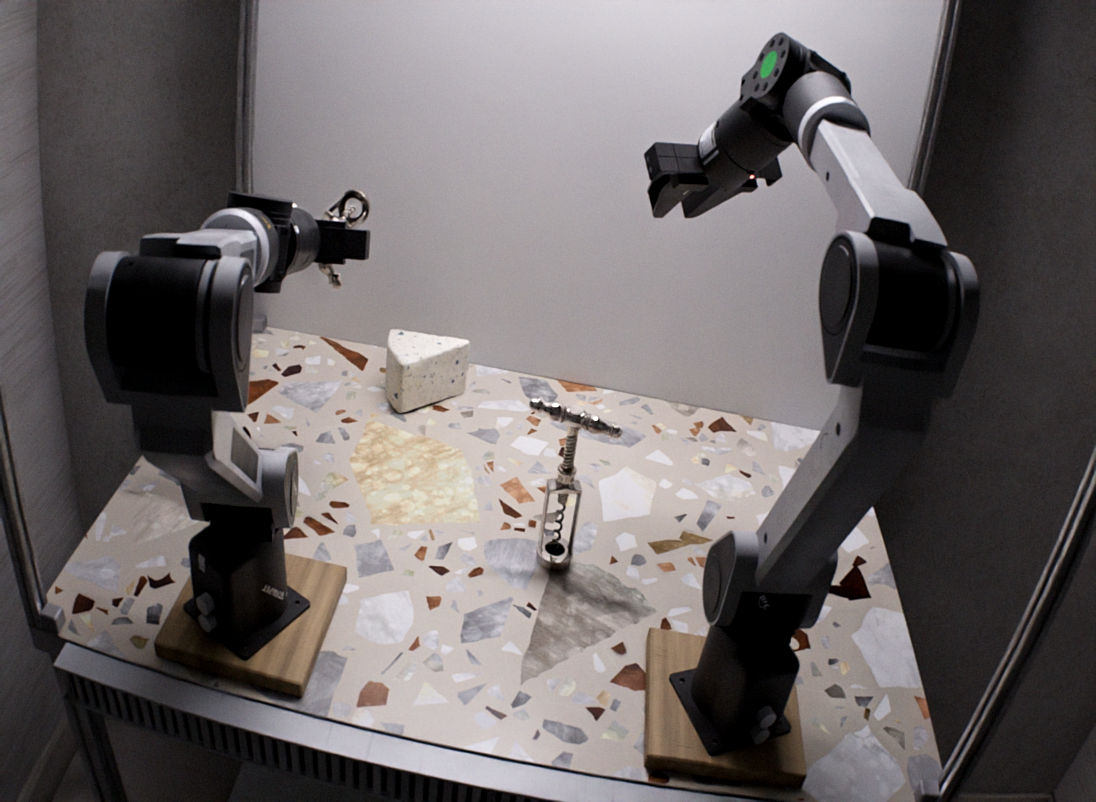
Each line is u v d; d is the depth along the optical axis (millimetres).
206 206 1327
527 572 930
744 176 787
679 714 776
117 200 1335
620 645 862
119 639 767
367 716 752
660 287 1173
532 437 1131
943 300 501
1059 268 1208
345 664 795
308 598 829
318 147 1136
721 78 1038
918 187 1046
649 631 859
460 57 1063
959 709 1639
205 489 637
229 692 748
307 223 809
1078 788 1641
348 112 1110
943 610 1527
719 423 1219
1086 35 1034
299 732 729
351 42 1067
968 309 501
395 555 923
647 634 879
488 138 1108
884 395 522
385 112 1106
